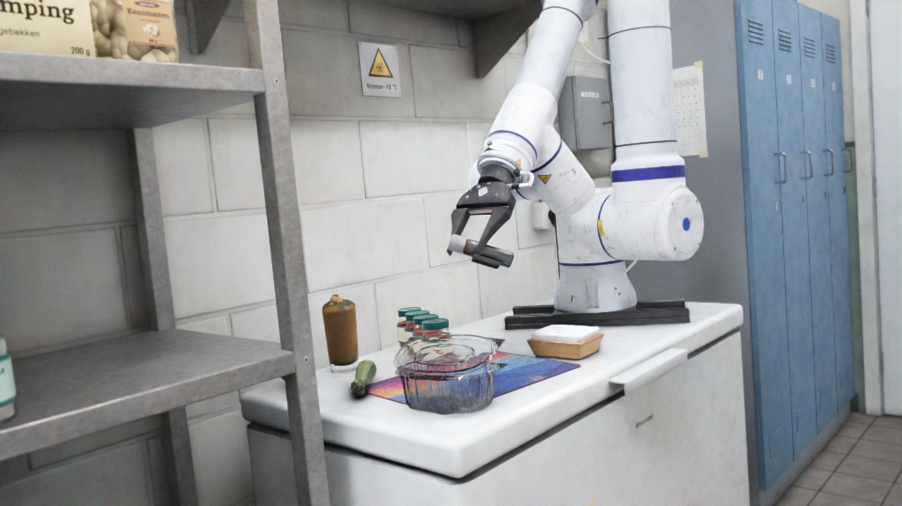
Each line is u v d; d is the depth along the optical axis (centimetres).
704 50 238.0
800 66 274.4
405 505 108.7
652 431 144.4
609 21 157.2
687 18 240.5
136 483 133.4
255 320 152.4
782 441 254.2
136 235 133.7
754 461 243.6
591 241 165.5
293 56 160.1
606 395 130.5
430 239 192.4
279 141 101.6
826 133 299.3
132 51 94.0
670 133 154.6
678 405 153.4
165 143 138.1
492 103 212.6
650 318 166.2
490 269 211.1
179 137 140.2
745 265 237.6
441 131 196.0
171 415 132.7
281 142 101.8
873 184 321.5
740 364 179.8
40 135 121.8
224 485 146.8
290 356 103.0
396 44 183.8
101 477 128.8
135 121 118.9
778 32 255.3
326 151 166.8
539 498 115.3
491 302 211.3
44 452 121.8
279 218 101.7
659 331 158.0
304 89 162.3
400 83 184.7
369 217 176.5
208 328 144.4
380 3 179.6
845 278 319.6
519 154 126.1
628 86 154.1
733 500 175.7
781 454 254.3
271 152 101.0
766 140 245.4
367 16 176.4
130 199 133.0
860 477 269.9
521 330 172.0
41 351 121.9
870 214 322.9
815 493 260.3
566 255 171.1
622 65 154.5
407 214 186.2
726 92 234.9
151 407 87.9
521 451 112.3
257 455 135.4
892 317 323.5
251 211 152.2
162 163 137.6
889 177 317.7
